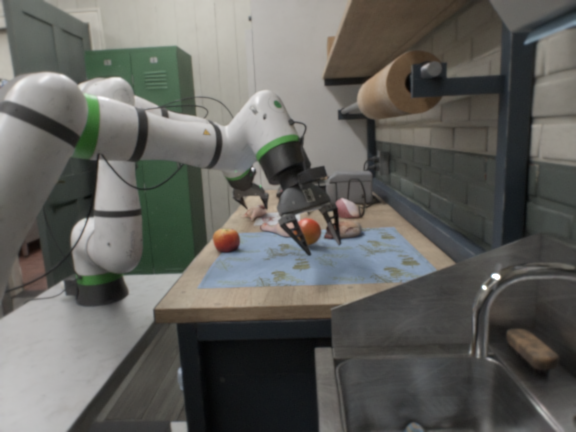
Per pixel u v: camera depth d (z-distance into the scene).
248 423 0.938
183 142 0.917
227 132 0.977
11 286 3.563
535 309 0.717
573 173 0.645
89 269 1.287
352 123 2.444
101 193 1.140
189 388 0.878
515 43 0.730
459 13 1.089
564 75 0.666
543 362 0.618
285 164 0.877
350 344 0.741
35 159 0.591
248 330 0.848
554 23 0.540
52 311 1.278
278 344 0.899
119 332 1.117
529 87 0.743
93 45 3.137
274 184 0.943
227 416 0.936
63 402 0.828
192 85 3.127
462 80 0.760
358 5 0.977
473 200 1.035
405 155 1.713
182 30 3.107
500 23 0.862
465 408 0.708
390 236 1.312
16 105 0.585
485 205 0.966
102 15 3.107
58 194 2.616
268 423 0.936
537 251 0.698
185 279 1.011
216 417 0.938
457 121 1.127
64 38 2.798
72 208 2.799
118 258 1.151
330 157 2.485
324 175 0.854
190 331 0.853
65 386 0.882
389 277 0.956
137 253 1.187
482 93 0.763
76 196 2.835
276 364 0.908
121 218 1.142
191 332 0.854
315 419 0.930
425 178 1.438
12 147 0.577
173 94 2.802
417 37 1.364
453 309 0.722
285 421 0.934
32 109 0.585
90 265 1.284
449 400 0.708
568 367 0.633
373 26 1.187
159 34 3.118
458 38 1.092
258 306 0.838
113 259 1.149
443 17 1.125
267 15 2.351
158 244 3.001
